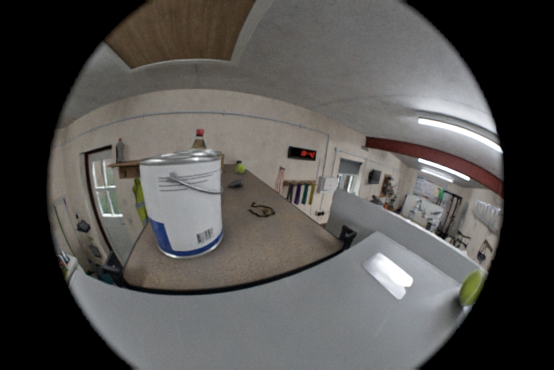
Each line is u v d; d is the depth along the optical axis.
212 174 0.183
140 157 0.819
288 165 1.559
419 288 0.077
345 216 1.030
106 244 0.734
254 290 0.117
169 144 0.940
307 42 0.344
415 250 0.451
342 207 1.063
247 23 0.225
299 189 1.671
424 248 0.394
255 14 0.175
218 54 0.434
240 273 0.171
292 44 0.376
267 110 1.242
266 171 1.465
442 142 0.603
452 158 0.635
